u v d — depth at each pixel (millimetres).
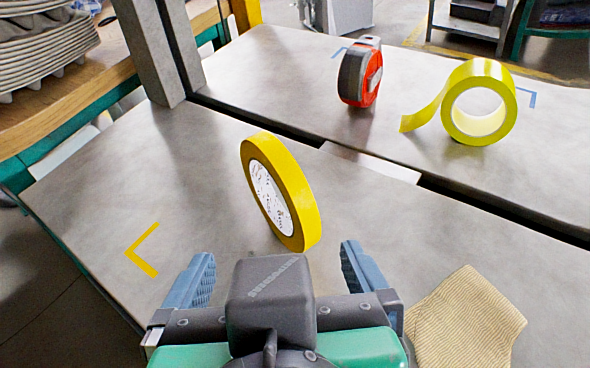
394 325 130
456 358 257
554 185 370
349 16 2561
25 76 545
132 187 448
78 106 580
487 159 411
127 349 1119
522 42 2312
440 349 263
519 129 443
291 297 91
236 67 653
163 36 516
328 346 97
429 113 447
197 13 747
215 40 869
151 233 390
